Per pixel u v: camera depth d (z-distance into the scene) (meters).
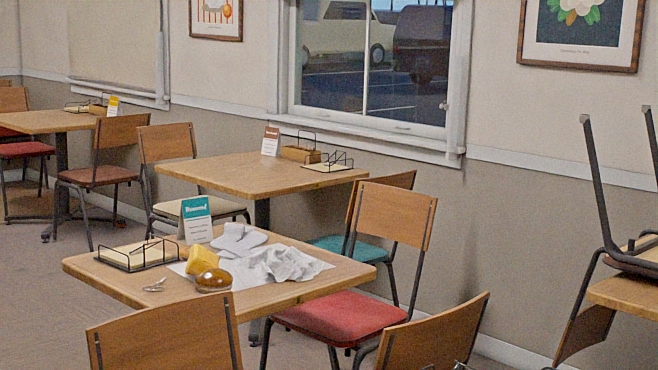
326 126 4.010
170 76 5.023
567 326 2.536
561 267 3.225
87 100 5.829
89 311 3.929
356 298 2.908
